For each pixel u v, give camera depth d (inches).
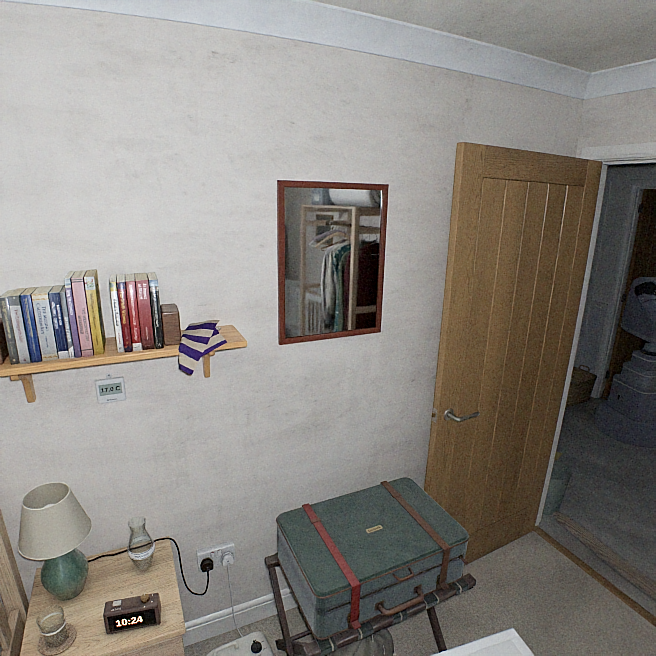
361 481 73.78
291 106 52.43
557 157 65.65
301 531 56.48
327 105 54.29
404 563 51.53
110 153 45.59
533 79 66.14
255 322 57.95
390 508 61.13
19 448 49.24
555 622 71.11
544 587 78.38
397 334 68.67
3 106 40.35
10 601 50.35
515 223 64.99
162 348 46.96
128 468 55.65
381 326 66.93
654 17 45.64
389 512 60.31
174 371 54.97
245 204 53.28
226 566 66.50
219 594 67.39
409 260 65.93
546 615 72.54
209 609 67.35
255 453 63.30
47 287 43.75
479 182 59.62
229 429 60.46
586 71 67.09
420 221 64.92
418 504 62.00
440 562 54.48
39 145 42.58
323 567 50.71
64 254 46.24
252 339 58.40
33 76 40.75
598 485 108.43
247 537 66.72
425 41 55.58
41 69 40.87
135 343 45.75
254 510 65.92
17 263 44.50
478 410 72.45
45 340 42.03
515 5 45.91
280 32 49.11
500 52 59.86
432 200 64.86
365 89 55.83
